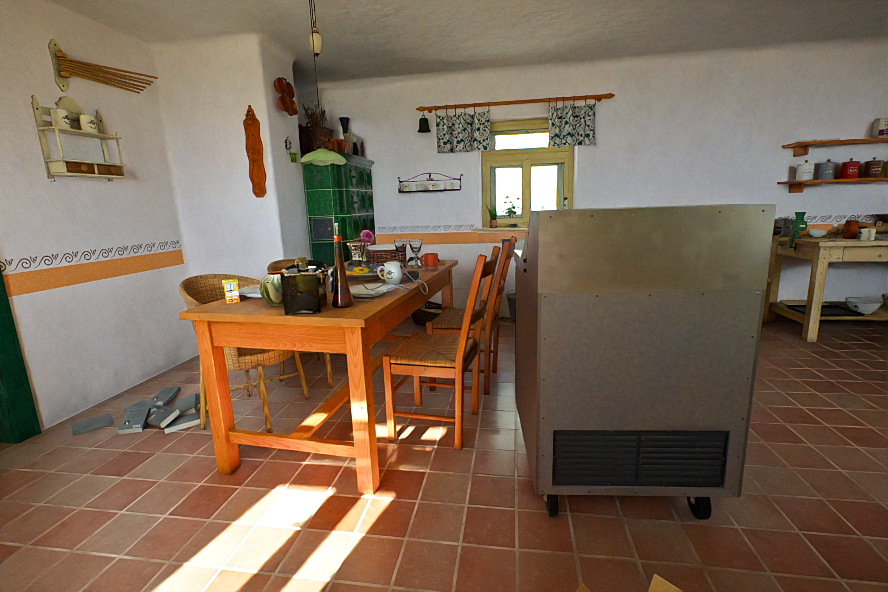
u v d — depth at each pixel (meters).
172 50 3.082
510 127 4.120
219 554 1.476
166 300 3.224
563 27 3.010
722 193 3.846
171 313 3.271
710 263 1.291
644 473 1.450
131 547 1.520
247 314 1.679
